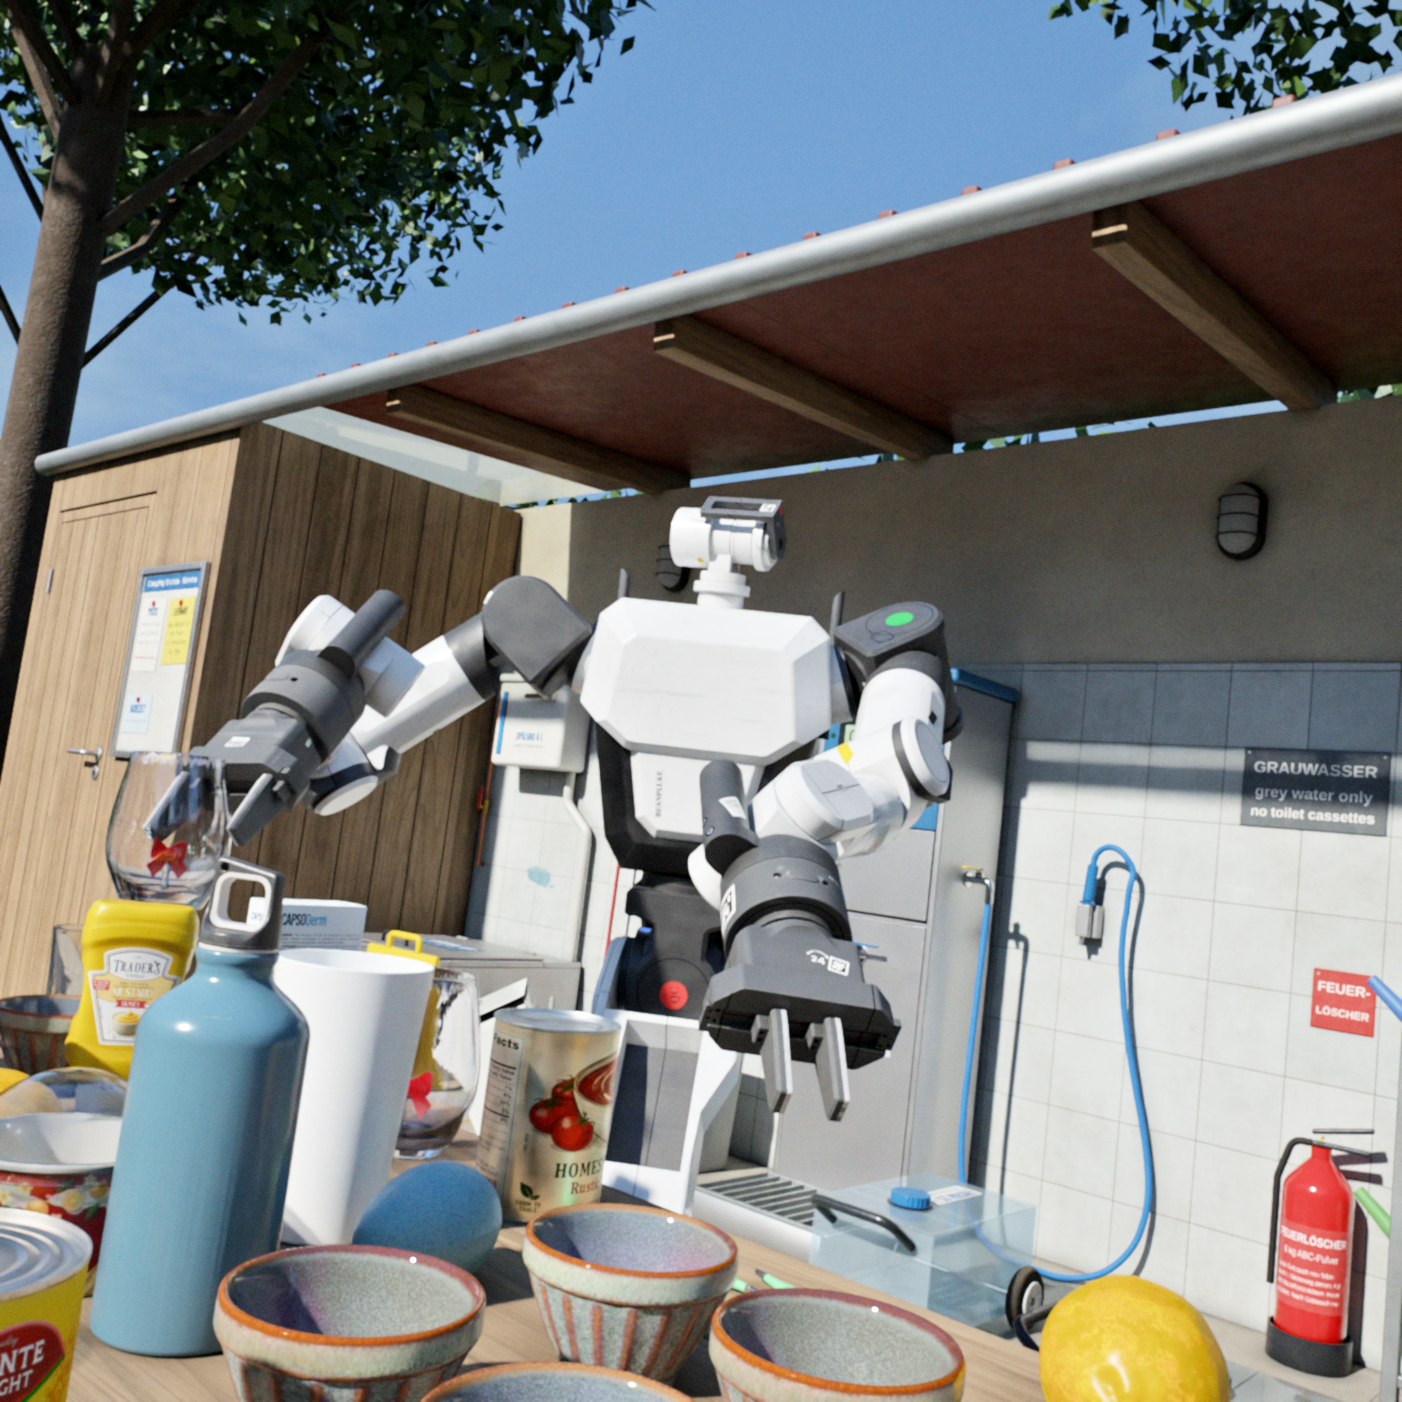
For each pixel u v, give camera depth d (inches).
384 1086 26.86
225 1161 20.87
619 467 184.34
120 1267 20.63
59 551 210.59
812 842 35.61
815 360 138.02
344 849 188.46
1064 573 145.57
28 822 201.33
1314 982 121.03
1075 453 147.07
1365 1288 114.41
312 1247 19.64
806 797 36.43
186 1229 20.59
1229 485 134.56
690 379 147.86
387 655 47.61
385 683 47.40
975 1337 25.68
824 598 167.92
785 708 53.21
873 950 137.39
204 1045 20.87
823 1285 27.70
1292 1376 108.92
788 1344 19.97
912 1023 132.85
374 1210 23.95
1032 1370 24.31
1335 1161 117.60
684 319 126.53
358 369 151.64
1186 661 134.60
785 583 172.75
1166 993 130.17
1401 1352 99.37
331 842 186.82
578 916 185.99
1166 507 138.77
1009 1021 140.97
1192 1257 124.48
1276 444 131.99
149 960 34.11
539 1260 20.95
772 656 53.25
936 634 54.84
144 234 342.53
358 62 289.88
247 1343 16.62
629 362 143.30
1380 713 121.12
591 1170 30.25
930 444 160.72
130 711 182.37
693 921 55.10
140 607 185.86
